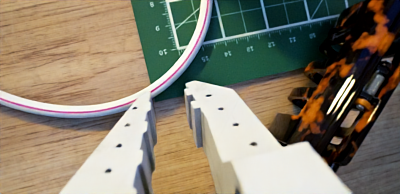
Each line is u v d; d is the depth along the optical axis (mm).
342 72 122
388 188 169
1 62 136
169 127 149
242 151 72
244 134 78
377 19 122
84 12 142
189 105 105
